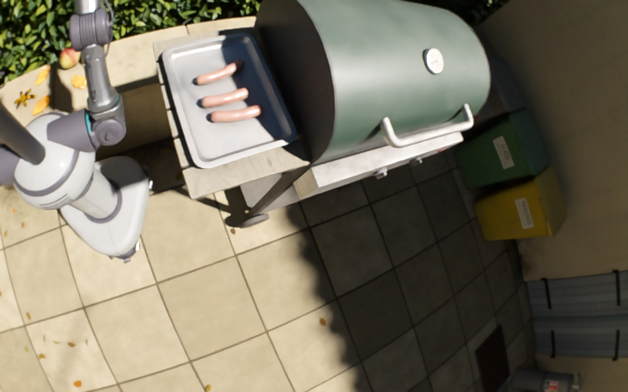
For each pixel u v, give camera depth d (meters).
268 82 0.652
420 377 1.589
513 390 1.875
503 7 1.567
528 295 2.138
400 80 0.562
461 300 1.821
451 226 1.918
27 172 0.473
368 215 1.703
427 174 1.938
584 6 0.982
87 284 1.128
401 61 0.554
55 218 1.129
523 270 2.134
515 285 2.083
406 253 1.738
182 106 0.577
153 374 1.138
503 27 1.653
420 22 0.604
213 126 0.600
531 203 1.543
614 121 1.114
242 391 1.256
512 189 1.681
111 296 1.160
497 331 1.894
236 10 1.404
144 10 0.999
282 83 0.665
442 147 0.859
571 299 1.676
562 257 1.740
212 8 1.240
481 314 1.868
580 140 1.414
